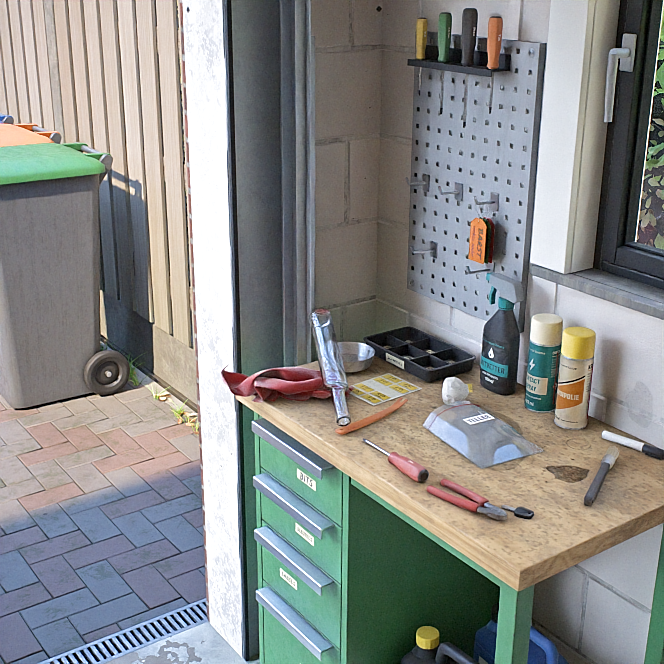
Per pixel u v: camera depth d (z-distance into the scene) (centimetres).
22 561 313.3
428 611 222.3
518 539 162.7
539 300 212.8
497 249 217.0
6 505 344.8
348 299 255.2
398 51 234.7
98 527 332.3
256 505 231.3
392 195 247.0
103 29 419.5
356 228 250.0
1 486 357.3
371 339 239.1
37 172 382.2
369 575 207.5
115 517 338.6
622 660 213.9
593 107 193.0
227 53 214.1
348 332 258.6
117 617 287.5
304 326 235.6
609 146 197.0
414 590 217.4
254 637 270.3
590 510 171.3
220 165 226.4
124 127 435.2
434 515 169.9
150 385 441.4
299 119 218.0
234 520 257.8
